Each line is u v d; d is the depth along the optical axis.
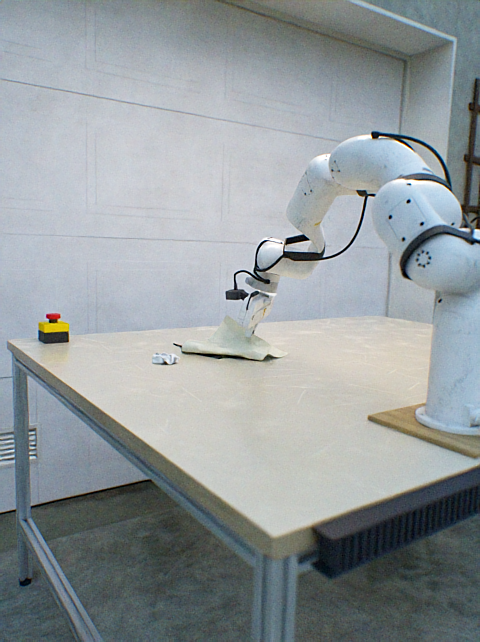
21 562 1.606
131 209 2.150
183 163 2.244
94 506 2.128
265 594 0.578
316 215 1.158
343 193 1.137
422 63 2.798
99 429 0.966
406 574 1.744
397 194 0.817
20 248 1.943
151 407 0.941
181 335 1.707
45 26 1.883
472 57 2.762
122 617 1.501
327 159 1.091
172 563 1.763
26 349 1.408
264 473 0.680
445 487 0.663
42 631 1.437
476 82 2.779
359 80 2.707
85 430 2.170
